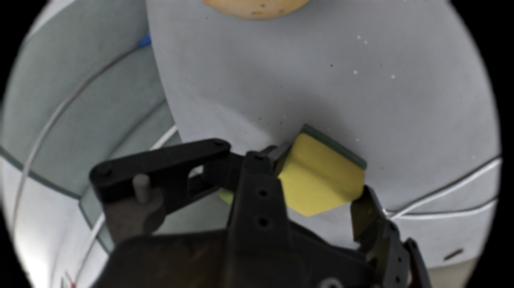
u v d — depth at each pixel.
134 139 0.485
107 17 0.133
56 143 0.165
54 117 0.119
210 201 0.448
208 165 0.064
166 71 0.139
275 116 0.112
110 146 0.415
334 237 0.252
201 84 0.128
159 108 0.571
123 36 0.227
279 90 0.092
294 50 0.065
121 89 0.347
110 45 0.209
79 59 0.139
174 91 0.164
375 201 0.060
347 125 0.080
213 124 0.174
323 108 0.083
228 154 0.066
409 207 0.075
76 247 0.214
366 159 0.087
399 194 0.082
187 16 0.071
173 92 0.167
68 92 0.156
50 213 0.141
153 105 0.541
